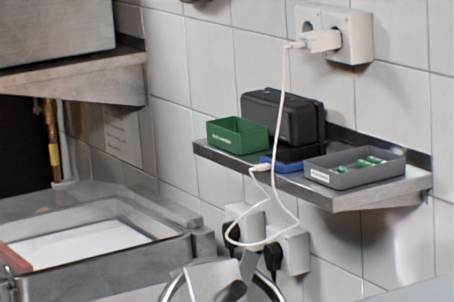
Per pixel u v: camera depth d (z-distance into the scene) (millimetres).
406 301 1616
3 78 2598
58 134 3359
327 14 1998
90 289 2356
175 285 2102
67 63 2685
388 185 1870
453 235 1896
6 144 3387
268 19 2257
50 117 3254
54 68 2650
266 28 2270
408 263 2018
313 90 2170
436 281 1675
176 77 2646
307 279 2323
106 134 3053
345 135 2102
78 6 2679
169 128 2730
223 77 2458
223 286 1928
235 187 2508
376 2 1951
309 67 2166
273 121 2125
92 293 2360
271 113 2126
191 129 2633
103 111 3041
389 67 1956
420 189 1903
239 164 2062
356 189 1855
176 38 2608
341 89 2090
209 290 1917
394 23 1920
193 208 2703
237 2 2346
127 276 2390
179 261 2441
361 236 2130
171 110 2702
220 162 2122
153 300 2077
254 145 2089
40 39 2652
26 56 2644
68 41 2685
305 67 2178
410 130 1940
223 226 2434
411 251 2004
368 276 2134
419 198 1943
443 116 1859
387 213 2043
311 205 2256
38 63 2711
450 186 1878
